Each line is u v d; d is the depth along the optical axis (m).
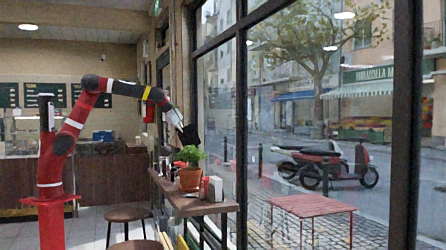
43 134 1.959
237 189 2.090
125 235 2.526
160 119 4.591
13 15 4.277
